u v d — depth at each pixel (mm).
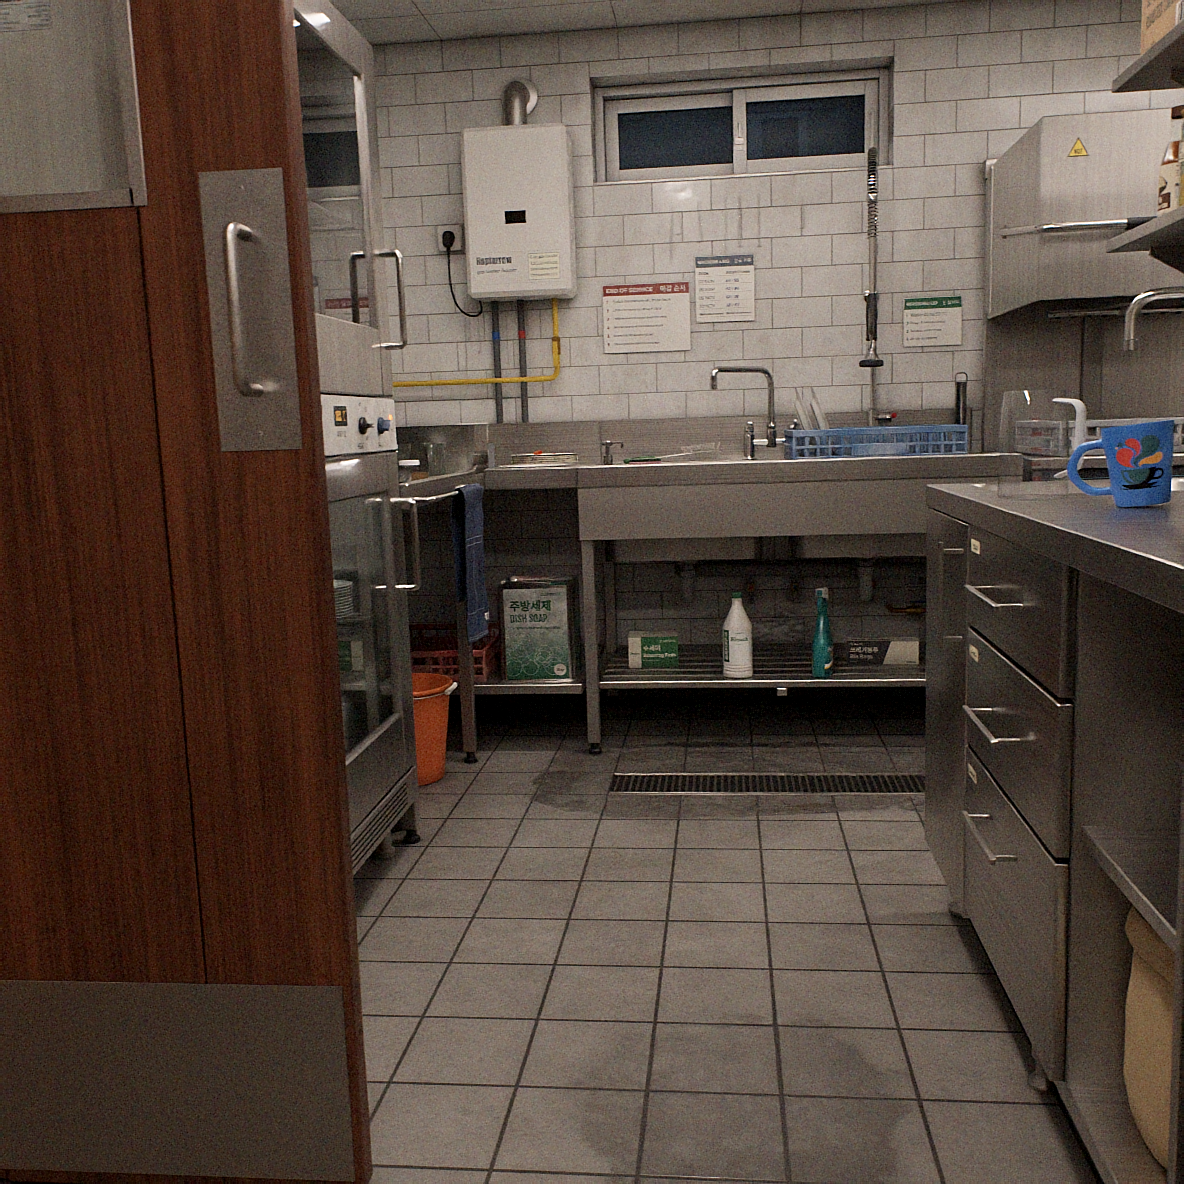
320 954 1471
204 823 1462
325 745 1428
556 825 2915
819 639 3460
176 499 1401
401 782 2636
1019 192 3366
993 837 1739
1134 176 3117
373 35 3857
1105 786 1383
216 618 1419
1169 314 3754
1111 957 1413
